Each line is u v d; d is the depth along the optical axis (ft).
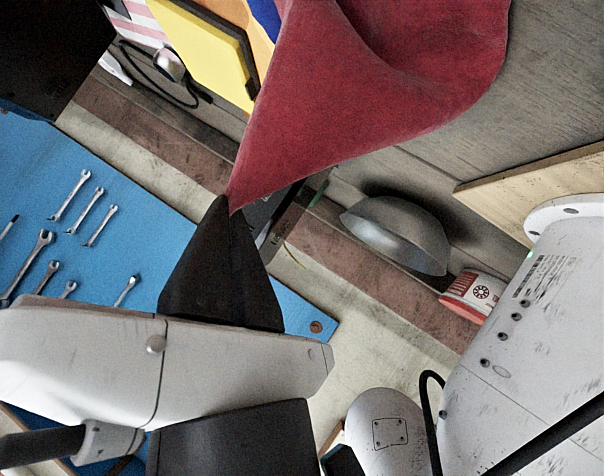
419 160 0.908
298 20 0.466
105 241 2.321
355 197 1.689
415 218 1.099
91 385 0.189
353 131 0.466
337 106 0.460
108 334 0.212
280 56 0.476
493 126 0.610
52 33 0.992
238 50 0.873
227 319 0.349
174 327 0.260
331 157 0.483
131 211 2.322
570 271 0.552
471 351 0.650
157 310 0.319
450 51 0.490
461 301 1.502
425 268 1.441
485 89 0.490
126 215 2.323
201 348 0.273
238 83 1.036
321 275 2.136
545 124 0.533
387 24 0.502
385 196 1.273
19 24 0.917
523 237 0.872
